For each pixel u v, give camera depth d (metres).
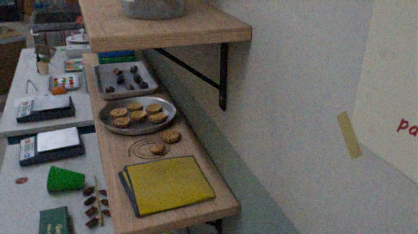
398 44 0.293
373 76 0.323
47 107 1.599
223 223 0.786
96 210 1.159
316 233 0.448
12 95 1.824
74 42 2.440
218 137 0.740
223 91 0.665
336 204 0.402
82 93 1.864
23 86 1.928
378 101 0.321
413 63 0.282
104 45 0.469
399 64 0.295
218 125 0.731
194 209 0.655
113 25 0.513
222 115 0.701
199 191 0.682
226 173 0.724
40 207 1.166
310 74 0.416
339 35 0.362
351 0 0.340
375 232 0.351
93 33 0.473
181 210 0.652
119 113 0.956
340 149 0.384
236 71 0.610
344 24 0.353
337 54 0.368
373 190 0.346
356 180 0.366
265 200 0.571
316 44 0.398
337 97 0.377
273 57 0.489
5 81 4.005
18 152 1.443
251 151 0.596
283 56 0.465
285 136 0.487
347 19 0.348
